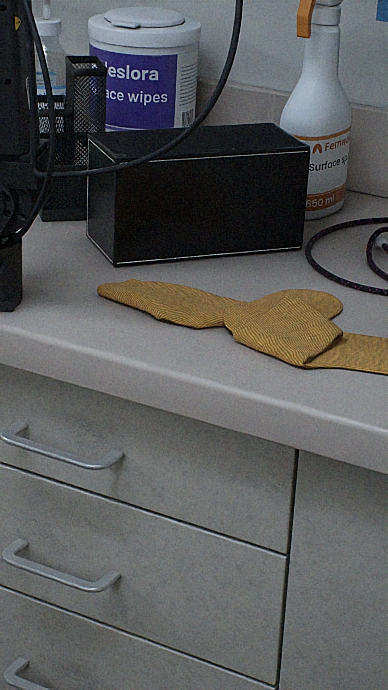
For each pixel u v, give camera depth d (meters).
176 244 1.369
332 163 1.504
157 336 1.209
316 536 1.162
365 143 1.590
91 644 1.331
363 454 1.080
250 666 1.245
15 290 1.247
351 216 1.536
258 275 1.356
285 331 1.196
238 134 1.410
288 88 1.635
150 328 1.224
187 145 1.364
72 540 1.298
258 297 1.303
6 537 1.338
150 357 1.168
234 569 1.216
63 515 1.293
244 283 1.334
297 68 1.621
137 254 1.358
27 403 1.268
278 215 1.397
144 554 1.261
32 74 1.143
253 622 1.226
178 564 1.245
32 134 1.162
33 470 1.292
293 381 1.137
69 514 1.289
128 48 1.541
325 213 1.523
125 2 1.702
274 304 1.259
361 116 1.581
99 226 1.384
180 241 1.369
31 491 1.302
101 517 1.271
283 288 1.327
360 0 1.557
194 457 1.196
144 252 1.360
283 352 1.166
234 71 1.662
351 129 1.593
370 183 1.604
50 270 1.342
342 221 1.519
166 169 1.333
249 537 1.197
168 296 1.273
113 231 1.342
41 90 1.624
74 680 1.359
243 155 1.357
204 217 1.368
